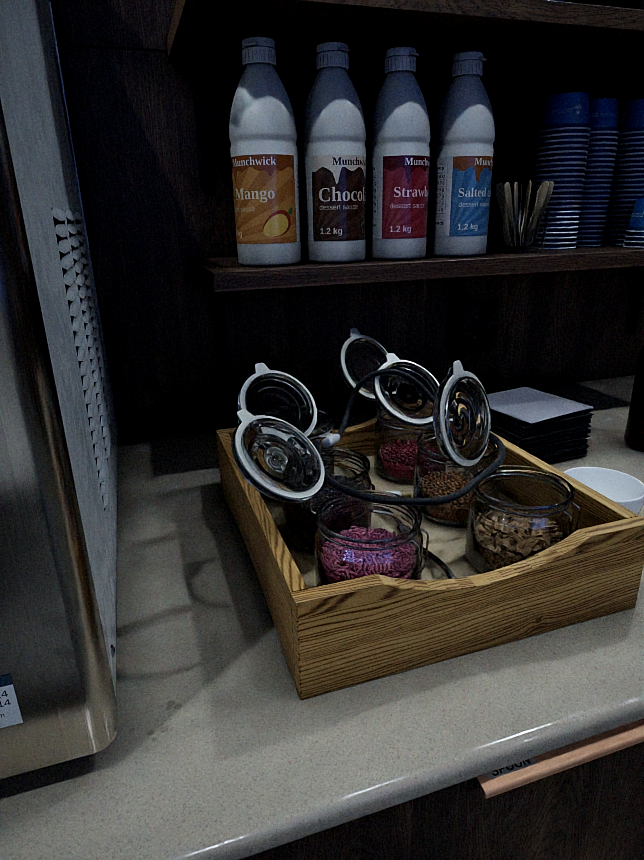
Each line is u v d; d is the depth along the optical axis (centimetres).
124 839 36.6
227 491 75.6
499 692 47.1
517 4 71.4
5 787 40.1
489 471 57.7
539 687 47.5
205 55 79.0
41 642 36.0
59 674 37.1
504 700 46.3
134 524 74.4
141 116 87.1
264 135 70.1
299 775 40.5
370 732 43.7
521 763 44.1
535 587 51.1
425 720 44.6
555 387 127.3
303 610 43.8
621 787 53.0
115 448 88.2
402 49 74.1
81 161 86.5
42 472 32.7
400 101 74.9
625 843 56.7
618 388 125.6
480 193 81.4
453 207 81.9
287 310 104.0
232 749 42.6
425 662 49.8
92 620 37.6
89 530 42.7
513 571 50.3
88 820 37.8
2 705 36.5
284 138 71.4
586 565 52.3
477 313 116.4
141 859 35.4
